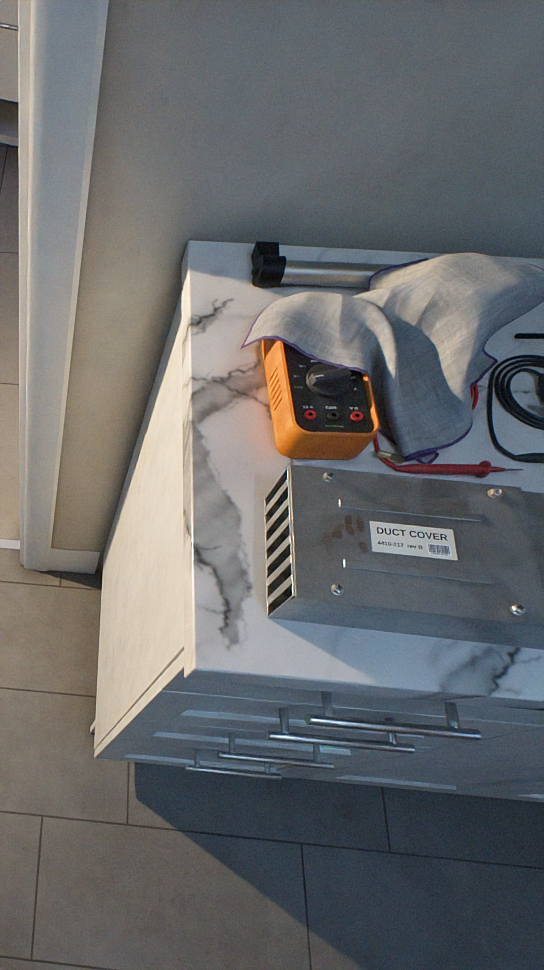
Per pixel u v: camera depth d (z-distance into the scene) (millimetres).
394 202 614
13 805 1302
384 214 626
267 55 512
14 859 1261
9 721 1373
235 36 502
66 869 1252
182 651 575
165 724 825
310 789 1307
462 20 479
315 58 511
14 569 1522
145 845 1268
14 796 1310
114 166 607
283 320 568
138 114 562
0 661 1428
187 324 632
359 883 1234
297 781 1313
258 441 566
